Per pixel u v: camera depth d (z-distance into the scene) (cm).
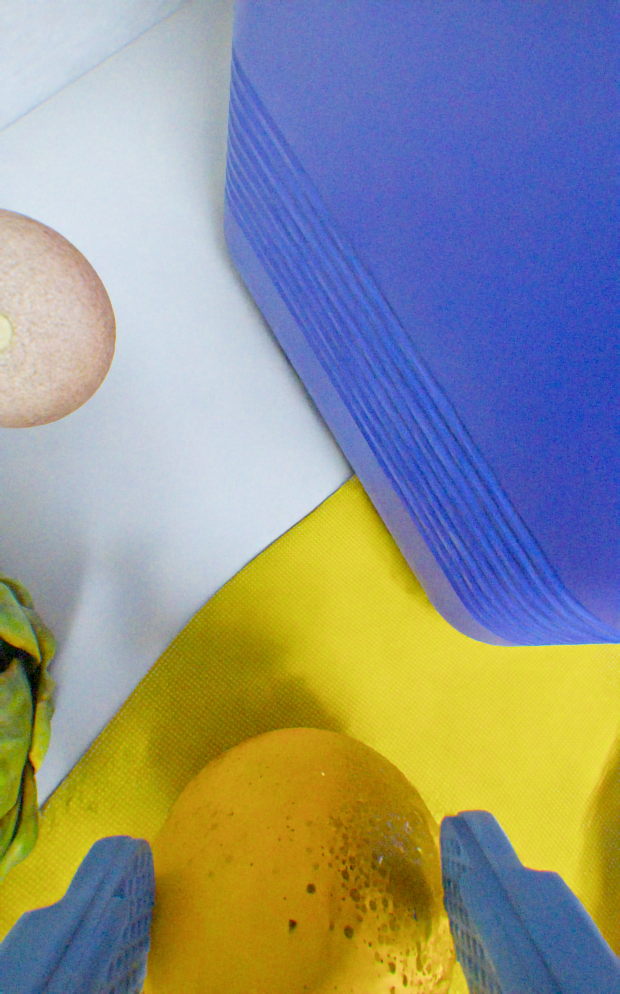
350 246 15.6
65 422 22.0
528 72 9.0
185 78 28.4
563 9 8.1
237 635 21.0
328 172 14.8
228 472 22.9
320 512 23.2
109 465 21.9
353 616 22.3
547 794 22.1
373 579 22.9
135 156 26.3
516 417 12.7
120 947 9.9
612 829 22.3
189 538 21.8
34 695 16.3
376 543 23.4
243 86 16.6
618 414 10.3
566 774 22.5
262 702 20.6
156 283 24.7
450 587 19.1
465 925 10.5
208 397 23.7
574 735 23.1
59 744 18.8
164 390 23.3
